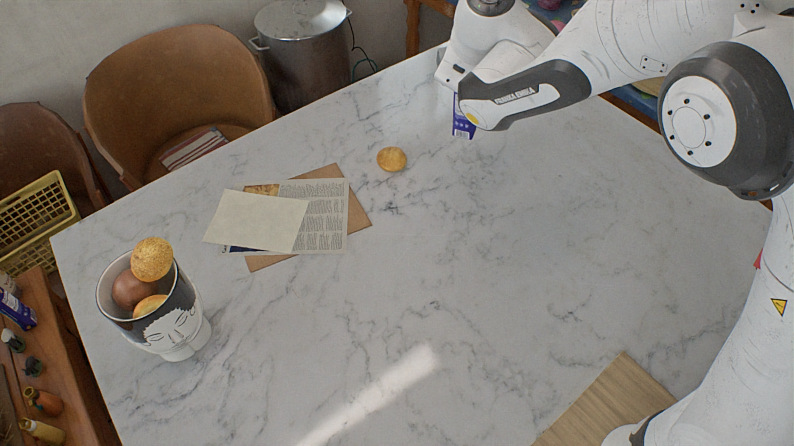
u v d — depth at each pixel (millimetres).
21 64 1285
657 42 380
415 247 978
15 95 1327
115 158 1320
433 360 823
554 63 485
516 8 606
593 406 752
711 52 292
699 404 404
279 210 1037
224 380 798
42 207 1501
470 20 626
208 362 818
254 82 1550
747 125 274
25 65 1296
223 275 936
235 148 1174
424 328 862
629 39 405
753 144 277
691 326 850
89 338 842
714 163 306
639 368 791
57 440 772
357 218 1022
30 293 1000
